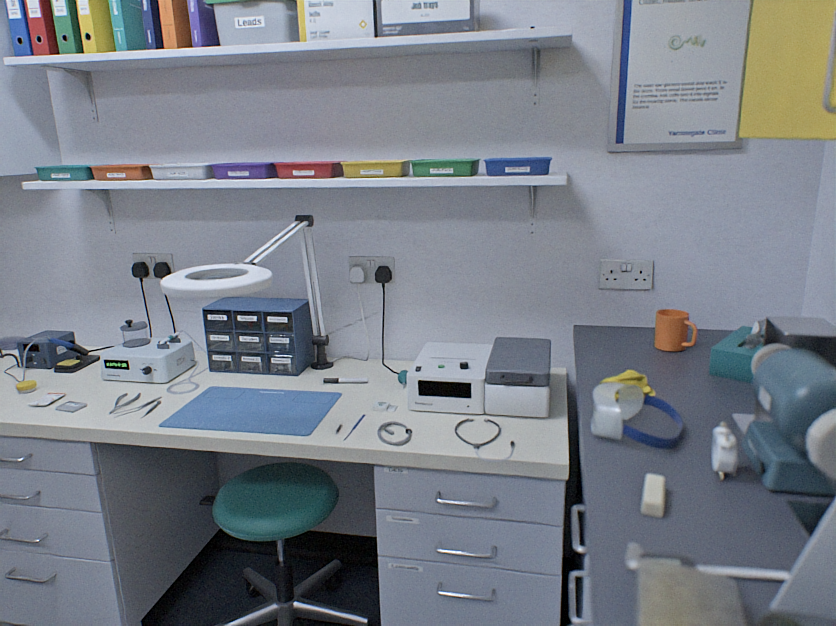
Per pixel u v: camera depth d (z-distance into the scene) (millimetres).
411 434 1534
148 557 1915
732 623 694
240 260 2074
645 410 1298
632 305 1858
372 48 1633
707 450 1131
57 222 2175
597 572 825
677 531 905
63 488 1717
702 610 710
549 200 1827
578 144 1772
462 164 1648
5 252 2249
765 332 1210
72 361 2035
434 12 1567
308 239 1852
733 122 1674
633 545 869
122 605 1813
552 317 1915
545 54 1729
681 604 718
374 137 1881
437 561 1540
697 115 1687
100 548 1747
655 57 1671
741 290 1786
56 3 1753
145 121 2014
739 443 1154
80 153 2089
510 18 1723
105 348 2234
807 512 937
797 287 1755
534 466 1396
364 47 1611
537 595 1508
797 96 1065
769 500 976
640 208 1783
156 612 2064
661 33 1654
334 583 2123
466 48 1678
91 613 1818
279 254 2041
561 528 1449
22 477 1736
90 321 2254
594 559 850
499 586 1522
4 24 1880
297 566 2264
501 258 1899
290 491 1794
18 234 2219
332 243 1995
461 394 1617
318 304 1935
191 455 2125
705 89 1667
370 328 2044
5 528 1798
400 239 1947
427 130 1845
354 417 1635
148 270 2137
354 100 1865
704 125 1689
